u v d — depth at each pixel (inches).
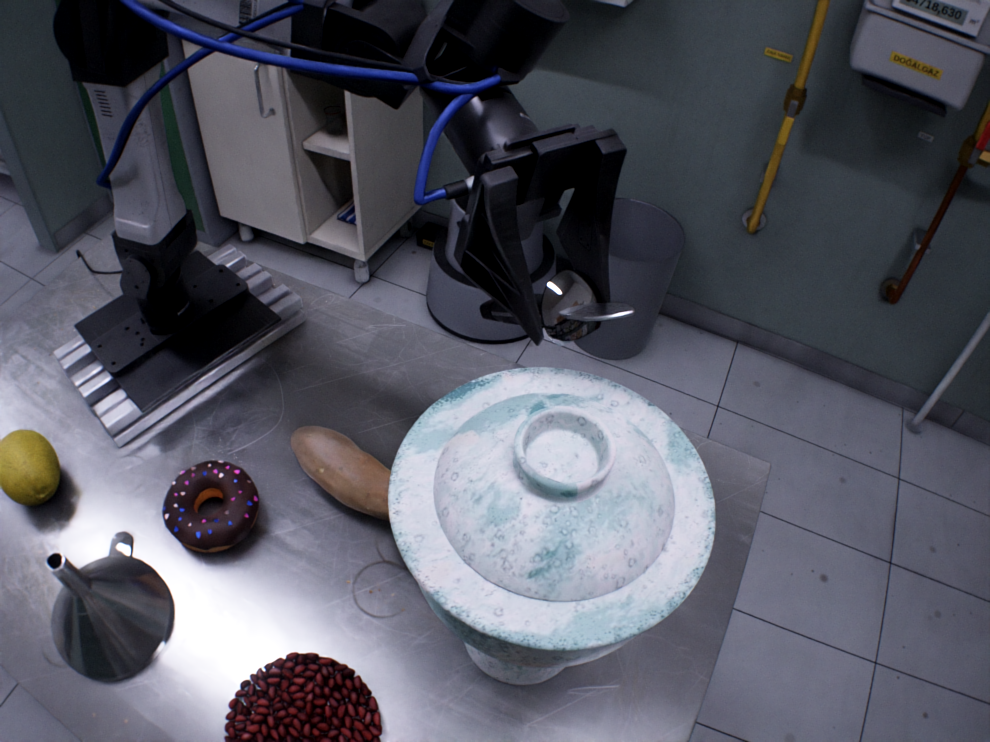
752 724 51.47
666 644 22.60
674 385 77.44
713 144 67.40
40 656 20.57
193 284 31.01
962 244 59.91
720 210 72.35
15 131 75.40
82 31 17.13
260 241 92.69
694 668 21.99
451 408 17.20
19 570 22.76
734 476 27.56
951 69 44.50
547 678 21.53
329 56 15.16
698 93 64.29
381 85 17.11
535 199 17.31
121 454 26.91
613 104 69.67
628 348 78.31
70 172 87.34
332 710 20.13
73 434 27.43
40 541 23.74
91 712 19.50
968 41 42.19
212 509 25.47
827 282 71.54
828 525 65.10
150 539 24.35
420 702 20.99
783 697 53.01
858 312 71.94
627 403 17.54
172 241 25.36
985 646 55.01
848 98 56.82
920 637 56.21
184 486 24.49
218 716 20.07
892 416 75.45
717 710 52.45
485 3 15.55
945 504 66.79
